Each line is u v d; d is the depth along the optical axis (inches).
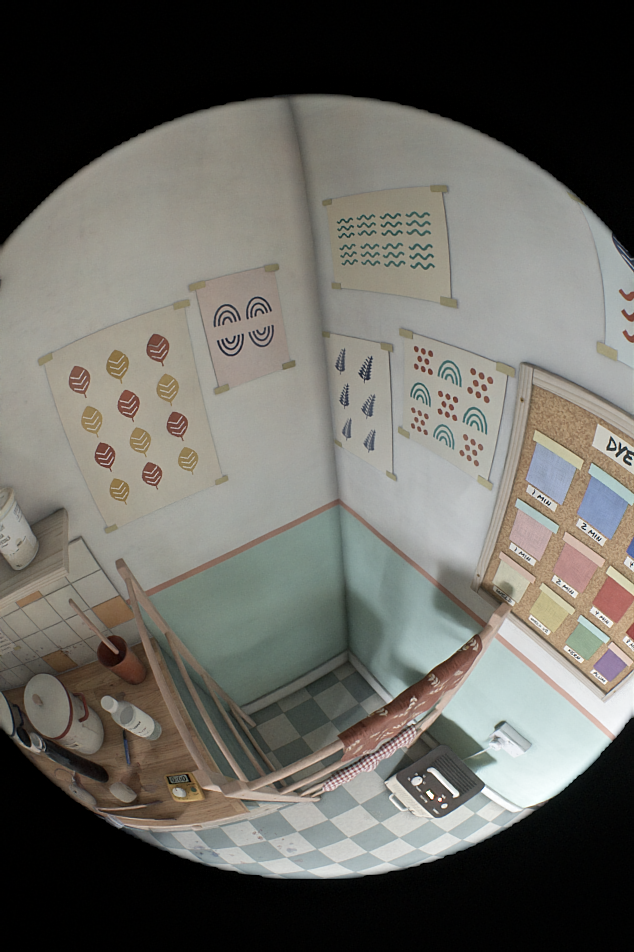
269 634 48.35
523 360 15.48
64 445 22.55
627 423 10.40
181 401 26.77
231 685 50.39
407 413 25.83
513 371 16.28
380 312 23.38
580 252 8.52
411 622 38.50
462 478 23.61
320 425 35.74
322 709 58.48
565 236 8.66
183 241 20.03
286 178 20.40
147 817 15.88
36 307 15.86
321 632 55.84
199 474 30.83
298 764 14.87
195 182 17.14
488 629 20.35
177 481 29.91
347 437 34.77
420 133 9.90
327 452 37.95
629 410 10.50
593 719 14.62
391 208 16.81
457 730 37.85
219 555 36.56
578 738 16.03
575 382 13.08
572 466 14.63
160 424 26.66
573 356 12.51
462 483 23.80
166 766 22.70
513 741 24.49
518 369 16.05
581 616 16.07
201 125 12.16
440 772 30.61
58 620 27.73
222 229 21.00
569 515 15.77
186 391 26.60
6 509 16.76
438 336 20.03
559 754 18.42
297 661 56.93
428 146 10.67
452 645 32.41
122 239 17.22
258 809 37.30
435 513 27.80
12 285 13.00
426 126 8.80
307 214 23.48
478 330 17.18
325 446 37.40
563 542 16.65
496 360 17.11
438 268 17.01
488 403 18.90
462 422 21.43
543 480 16.78
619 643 12.81
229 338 26.34
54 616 27.27
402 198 15.56
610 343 9.96
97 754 21.87
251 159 17.73
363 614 50.64
